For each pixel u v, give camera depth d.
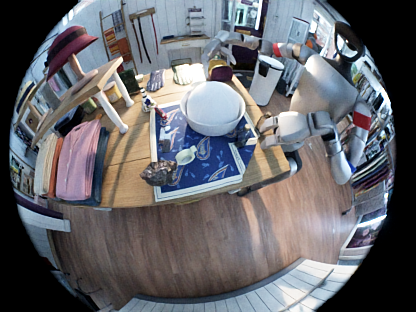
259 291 0.452
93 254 0.639
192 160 0.378
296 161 0.439
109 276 0.534
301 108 0.307
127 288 0.503
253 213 0.972
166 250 0.819
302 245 0.731
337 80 0.131
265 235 0.862
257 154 0.386
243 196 1.051
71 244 0.581
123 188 0.332
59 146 0.295
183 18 1.023
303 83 0.257
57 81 0.773
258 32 1.296
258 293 0.429
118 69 1.321
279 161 0.372
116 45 0.999
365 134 0.089
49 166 0.213
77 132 0.310
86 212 0.890
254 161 0.374
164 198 0.324
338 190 0.948
